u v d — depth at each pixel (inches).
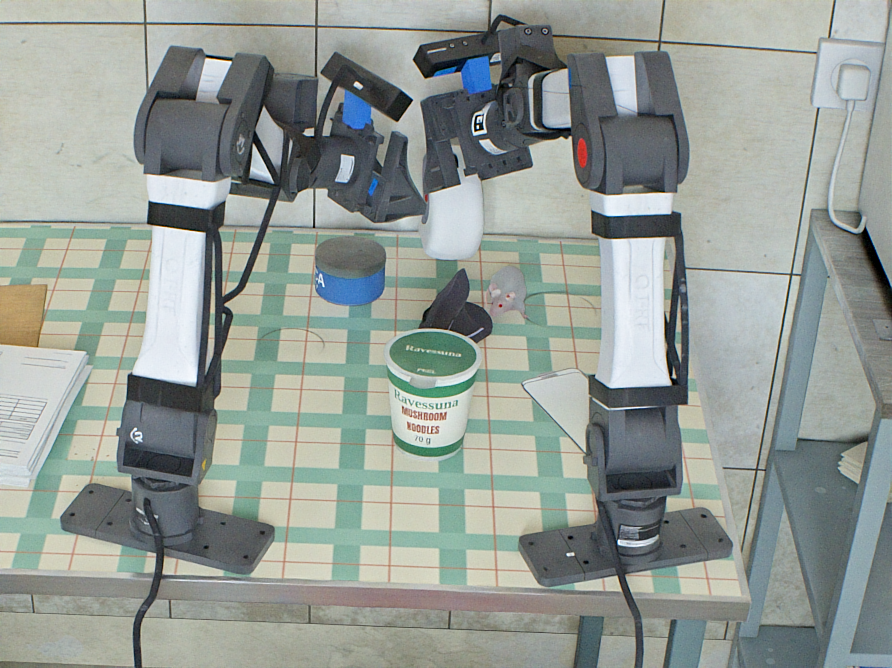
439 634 105.21
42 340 80.13
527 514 70.57
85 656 107.56
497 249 86.96
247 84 62.78
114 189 87.97
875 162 81.53
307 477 72.27
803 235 87.56
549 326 81.47
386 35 82.27
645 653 105.36
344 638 105.74
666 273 85.51
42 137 86.32
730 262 88.77
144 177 87.49
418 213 79.44
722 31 81.12
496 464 73.11
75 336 80.40
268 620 104.78
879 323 77.51
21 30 82.81
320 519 70.16
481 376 78.14
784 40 81.17
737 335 91.40
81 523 69.10
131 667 107.79
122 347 79.69
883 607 84.00
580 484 72.14
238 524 69.13
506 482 72.17
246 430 74.77
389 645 105.91
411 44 82.49
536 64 72.62
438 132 77.26
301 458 73.27
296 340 80.23
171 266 63.99
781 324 90.86
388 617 104.22
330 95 73.20
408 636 105.41
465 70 76.81
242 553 67.77
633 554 67.42
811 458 93.30
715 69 82.35
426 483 72.05
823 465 92.83
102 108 85.24
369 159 76.12
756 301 90.09
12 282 84.14
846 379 92.63
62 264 85.46
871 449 74.77
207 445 66.70
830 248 83.00
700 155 85.20
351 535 69.41
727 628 103.55
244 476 72.29
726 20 80.76
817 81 81.55
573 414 75.89
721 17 80.69
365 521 70.10
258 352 79.43
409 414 71.79
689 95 83.27
